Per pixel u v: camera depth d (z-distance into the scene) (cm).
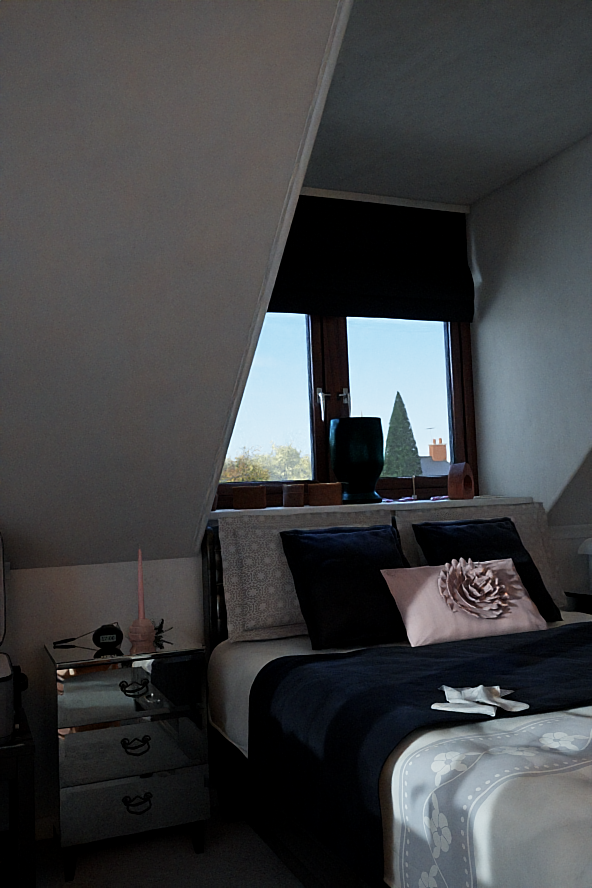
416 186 354.9
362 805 161.4
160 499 262.6
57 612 270.4
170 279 205.3
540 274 336.8
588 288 311.3
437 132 301.9
